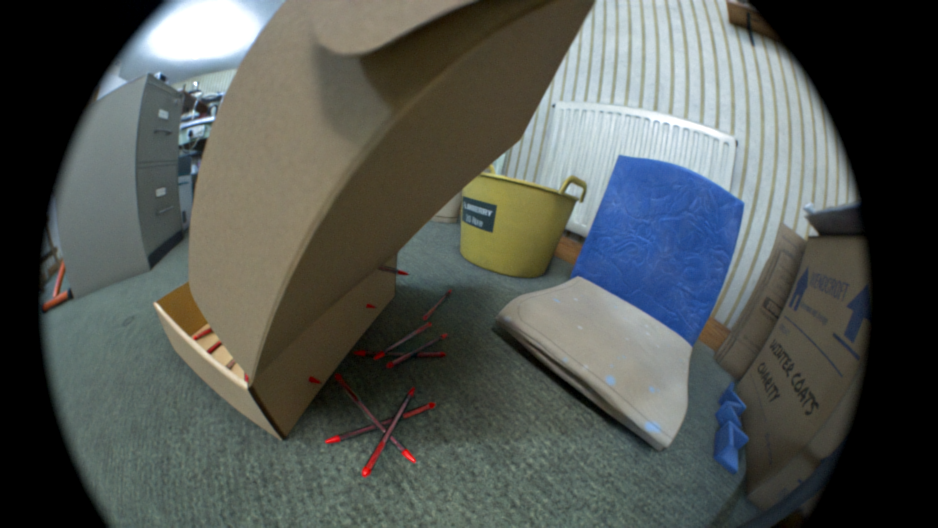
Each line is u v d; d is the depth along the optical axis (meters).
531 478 0.203
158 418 0.110
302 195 0.064
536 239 0.625
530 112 0.160
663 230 0.370
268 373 0.165
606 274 0.540
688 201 0.302
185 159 0.552
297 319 0.148
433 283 0.574
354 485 0.170
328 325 0.262
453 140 0.103
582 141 0.757
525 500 0.179
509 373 0.348
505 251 0.652
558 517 0.159
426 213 0.286
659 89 0.429
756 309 0.294
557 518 0.158
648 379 0.255
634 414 0.230
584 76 0.647
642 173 0.389
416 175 0.113
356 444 0.210
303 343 0.216
